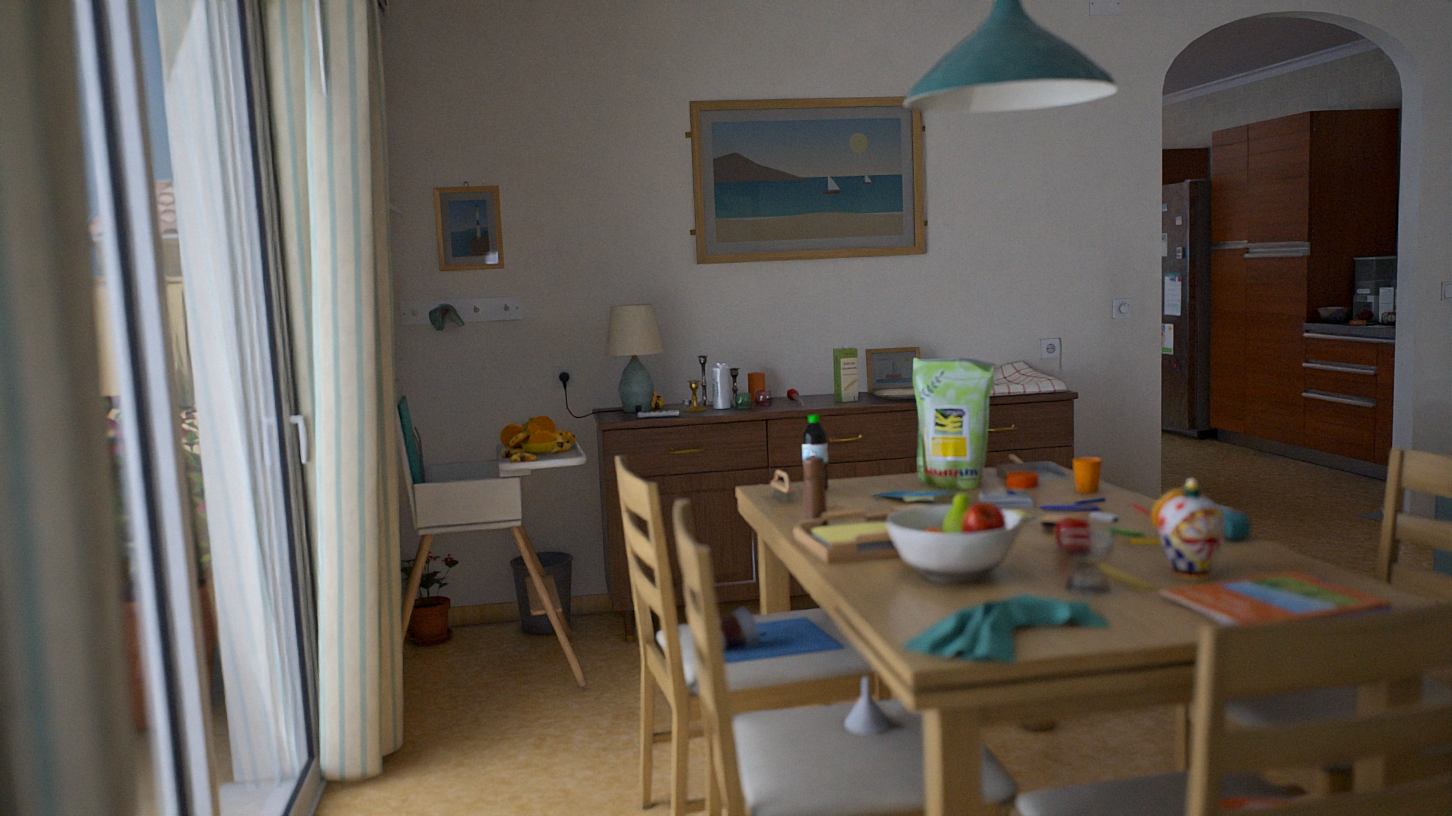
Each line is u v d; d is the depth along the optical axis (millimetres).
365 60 2923
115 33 1980
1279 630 1366
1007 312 4753
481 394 4446
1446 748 2060
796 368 4636
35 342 956
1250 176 7371
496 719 3550
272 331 2957
